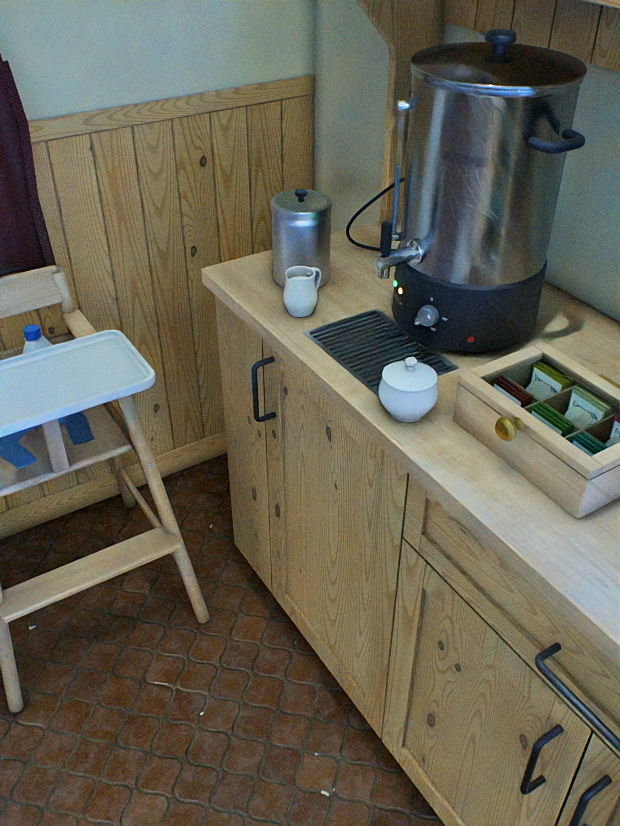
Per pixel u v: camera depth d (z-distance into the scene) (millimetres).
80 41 1672
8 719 1791
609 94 1302
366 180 1961
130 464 2340
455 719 1348
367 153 1921
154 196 1940
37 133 1714
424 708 1438
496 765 1278
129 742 1747
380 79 1789
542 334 1395
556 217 1482
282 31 1901
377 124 1851
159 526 1850
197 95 1864
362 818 1619
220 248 2122
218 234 2098
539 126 1112
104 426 1746
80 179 1821
